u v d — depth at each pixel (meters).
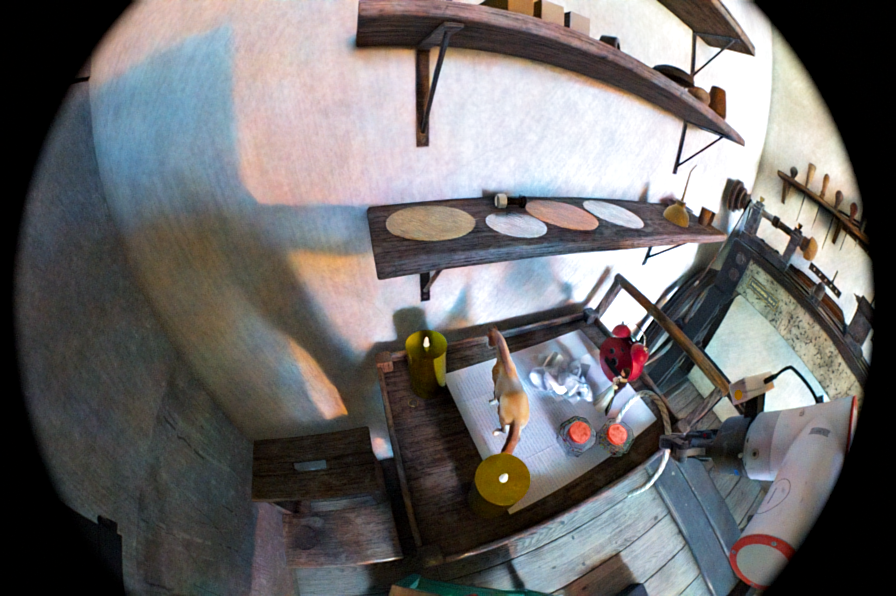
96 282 0.235
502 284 0.660
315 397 0.725
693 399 1.249
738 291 0.682
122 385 0.279
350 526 0.709
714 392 0.403
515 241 0.364
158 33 0.129
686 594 0.426
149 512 0.227
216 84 0.245
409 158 0.428
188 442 0.451
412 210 0.440
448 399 0.561
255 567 0.476
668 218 0.517
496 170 0.481
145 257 0.345
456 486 0.420
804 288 0.431
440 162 0.446
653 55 0.358
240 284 0.463
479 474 0.329
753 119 0.503
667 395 1.246
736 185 0.628
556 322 0.724
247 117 0.300
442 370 0.523
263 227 0.418
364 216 0.468
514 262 0.629
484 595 0.574
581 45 0.222
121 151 0.215
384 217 0.420
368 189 0.441
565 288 0.738
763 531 0.055
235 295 0.472
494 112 0.410
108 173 0.219
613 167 0.535
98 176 0.204
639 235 0.419
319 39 0.264
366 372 0.716
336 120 0.354
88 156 0.162
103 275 0.255
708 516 0.642
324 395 0.729
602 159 0.516
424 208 0.448
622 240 0.403
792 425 0.103
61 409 0.111
